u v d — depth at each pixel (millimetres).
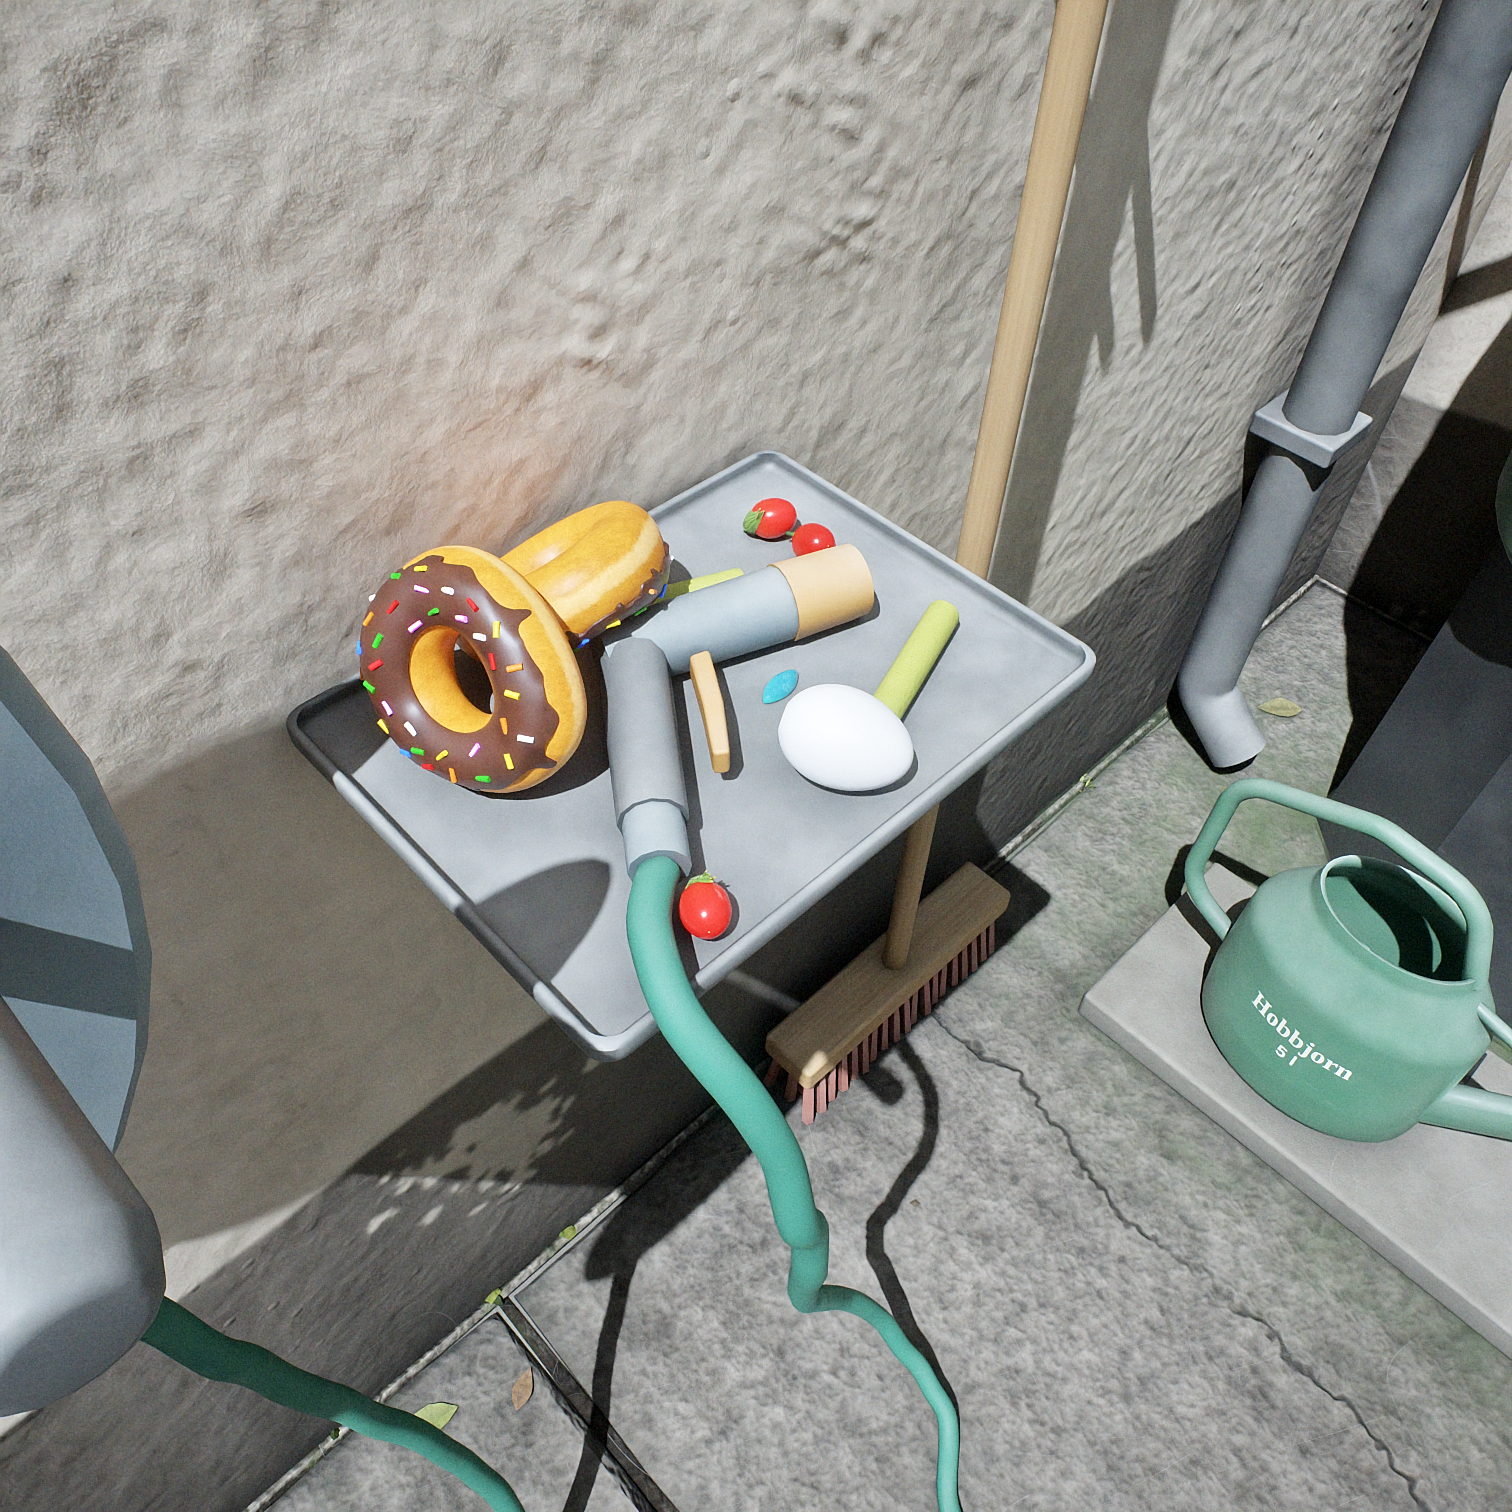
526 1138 972
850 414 722
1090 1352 1081
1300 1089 1136
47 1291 152
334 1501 997
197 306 416
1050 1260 1132
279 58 389
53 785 216
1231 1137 1214
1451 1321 1104
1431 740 1250
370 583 538
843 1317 1097
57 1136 168
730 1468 1017
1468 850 1206
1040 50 655
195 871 561
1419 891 1087
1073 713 1344
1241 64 811
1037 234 646
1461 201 1288
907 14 572
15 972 233
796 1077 1155
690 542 632
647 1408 1045
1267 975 1109
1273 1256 1139
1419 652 1670
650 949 440
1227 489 1282
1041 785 1411
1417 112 969
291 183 414
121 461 427
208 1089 657
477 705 555
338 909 648
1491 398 1473
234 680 515
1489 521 1552
